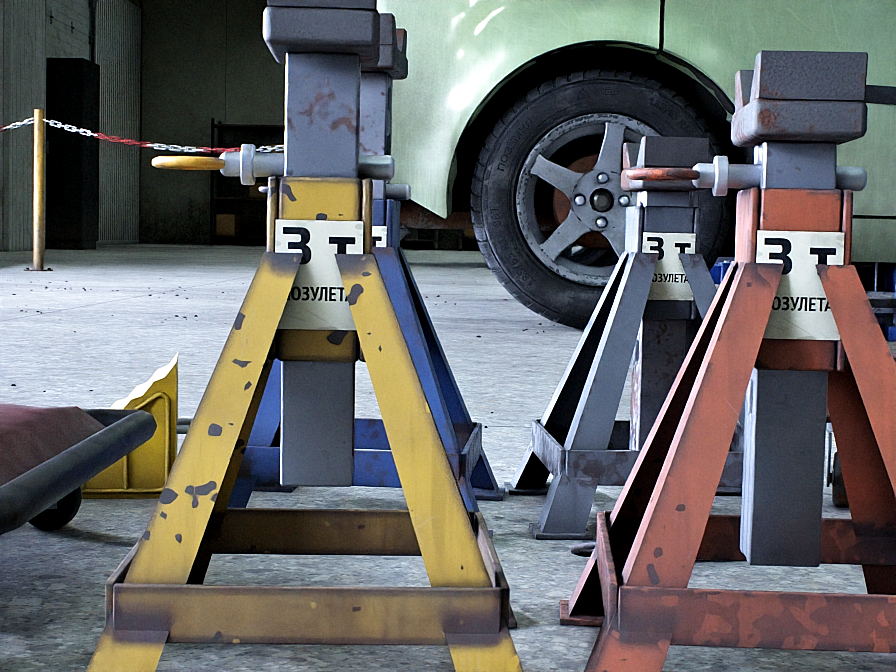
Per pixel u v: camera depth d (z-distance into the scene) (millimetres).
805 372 661
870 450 741
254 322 633
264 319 633
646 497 763
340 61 646
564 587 845
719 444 628
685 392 734
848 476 748
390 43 996
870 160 3124
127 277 6067
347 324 647
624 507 766
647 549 616
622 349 1025
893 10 3076
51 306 3721
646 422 1066
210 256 11396
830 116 630
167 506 607
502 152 3154
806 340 653
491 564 651
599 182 3185
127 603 590
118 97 19000
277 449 977
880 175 3127
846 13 3079
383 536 763
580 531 984
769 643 602
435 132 3164
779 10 3082
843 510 1107
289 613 594
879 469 745
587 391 1020
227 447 616
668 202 1055
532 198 3217
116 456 851
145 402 1087
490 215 3166
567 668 685
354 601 595
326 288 646
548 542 969
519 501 1118
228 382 624
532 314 3837
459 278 6933
